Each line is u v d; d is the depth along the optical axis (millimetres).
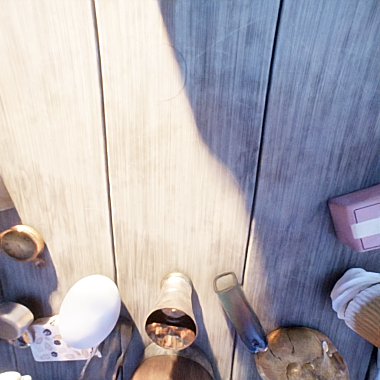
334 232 197
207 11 158
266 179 188
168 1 159
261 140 184
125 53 170
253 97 171
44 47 175
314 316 224
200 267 220
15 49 177
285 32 158
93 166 199
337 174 182
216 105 175
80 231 220
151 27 164
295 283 215
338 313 188
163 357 221
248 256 212
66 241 225
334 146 176
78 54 174
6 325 219
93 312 180
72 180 205
